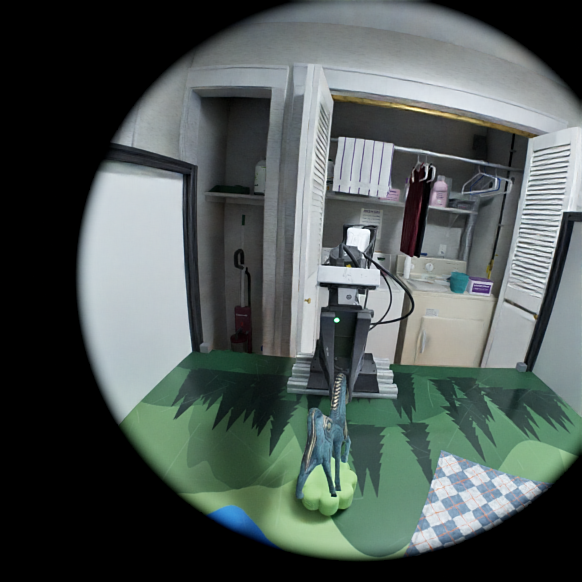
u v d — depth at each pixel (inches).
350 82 48.16
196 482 14.66
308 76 38.09
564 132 45.86
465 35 43.49
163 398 21.86
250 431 20.29
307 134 40.84
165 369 25.04
